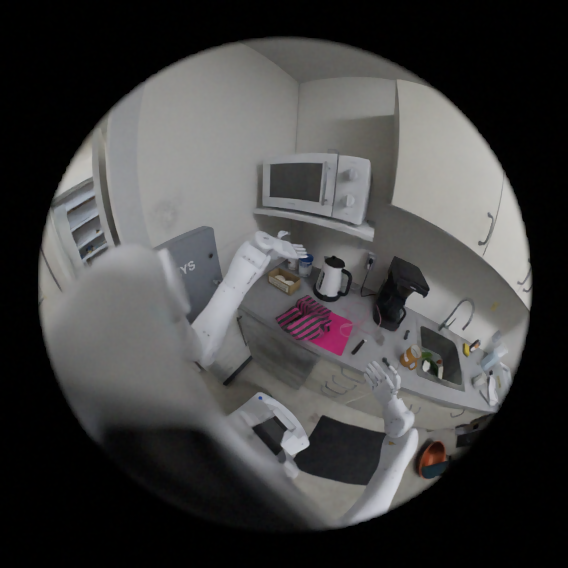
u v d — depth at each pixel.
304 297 0.817
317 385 0.906
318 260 1.081
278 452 0.196
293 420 0.697
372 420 0.783
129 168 0.140
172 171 0.274
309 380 0.927
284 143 0.587
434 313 0.641
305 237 1.044
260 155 0.528
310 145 0.620
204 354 0.291
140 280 0.057
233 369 1.136
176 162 0.264
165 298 0.086
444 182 0.181
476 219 0.138
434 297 0.611
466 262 0.361
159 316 0.056
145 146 0.138
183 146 0.244
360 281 0.953
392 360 0.500
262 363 1.199
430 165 0.185
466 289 0.402
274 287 0.902
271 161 0.476
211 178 0.415
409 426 0.154
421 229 0.522
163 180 0.266
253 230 0.760
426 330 0.630
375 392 0.331
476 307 0.350
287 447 0.499
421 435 0.414
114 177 0.113
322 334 0.618
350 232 0.461
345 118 0.387
